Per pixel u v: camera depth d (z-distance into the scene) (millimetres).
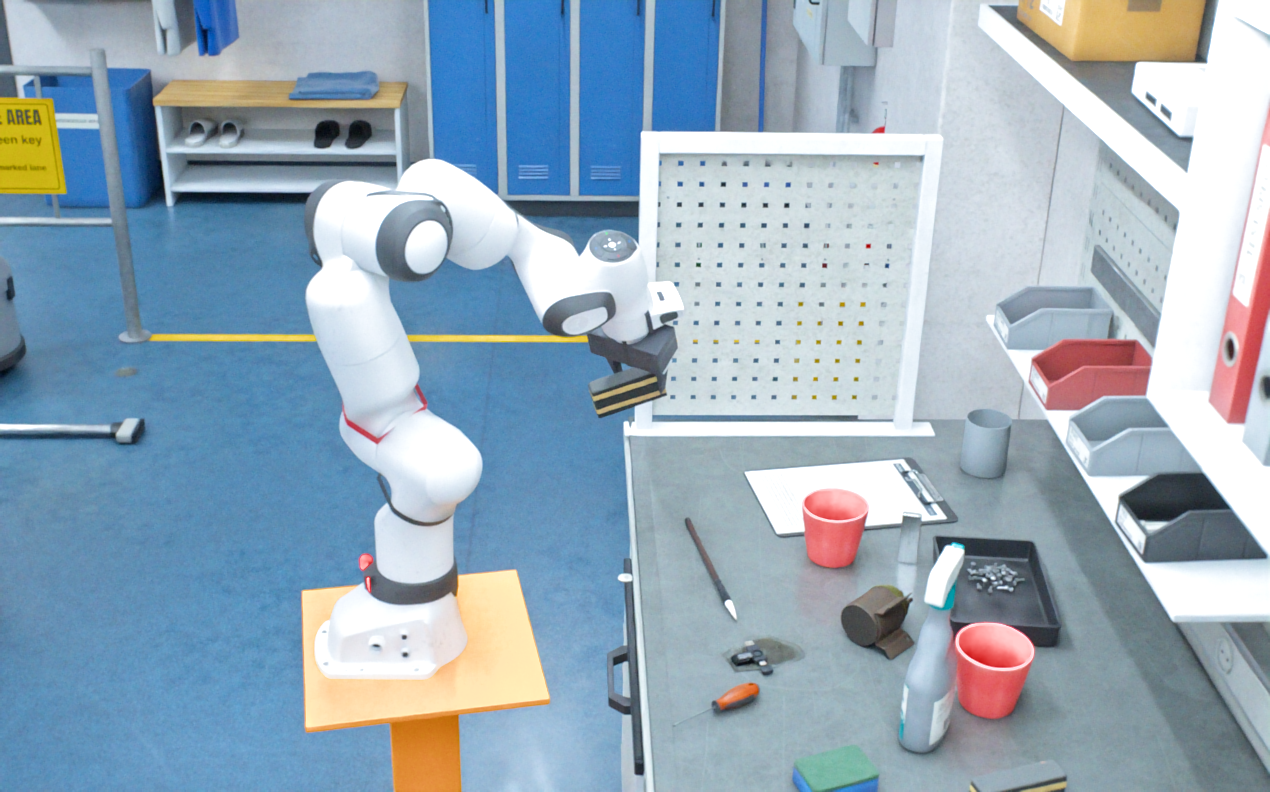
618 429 4643
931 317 3181
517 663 2206
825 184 2646
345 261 1924
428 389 4867
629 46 6069
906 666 2169
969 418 2695
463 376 4960
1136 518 1964
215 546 3989
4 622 3660
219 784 3155
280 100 6233
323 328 1923
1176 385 1540
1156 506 2022
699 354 2779
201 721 3338
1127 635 2250
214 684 3458
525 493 4276
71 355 5041
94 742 3267
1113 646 2224
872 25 4208
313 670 2181
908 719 1978
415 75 6543
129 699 3403
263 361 5031
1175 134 1821
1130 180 2480
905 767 1970
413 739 2263
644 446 2756
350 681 2159
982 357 3226
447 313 5430
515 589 2381
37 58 6445
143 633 3631
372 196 1914
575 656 3585
